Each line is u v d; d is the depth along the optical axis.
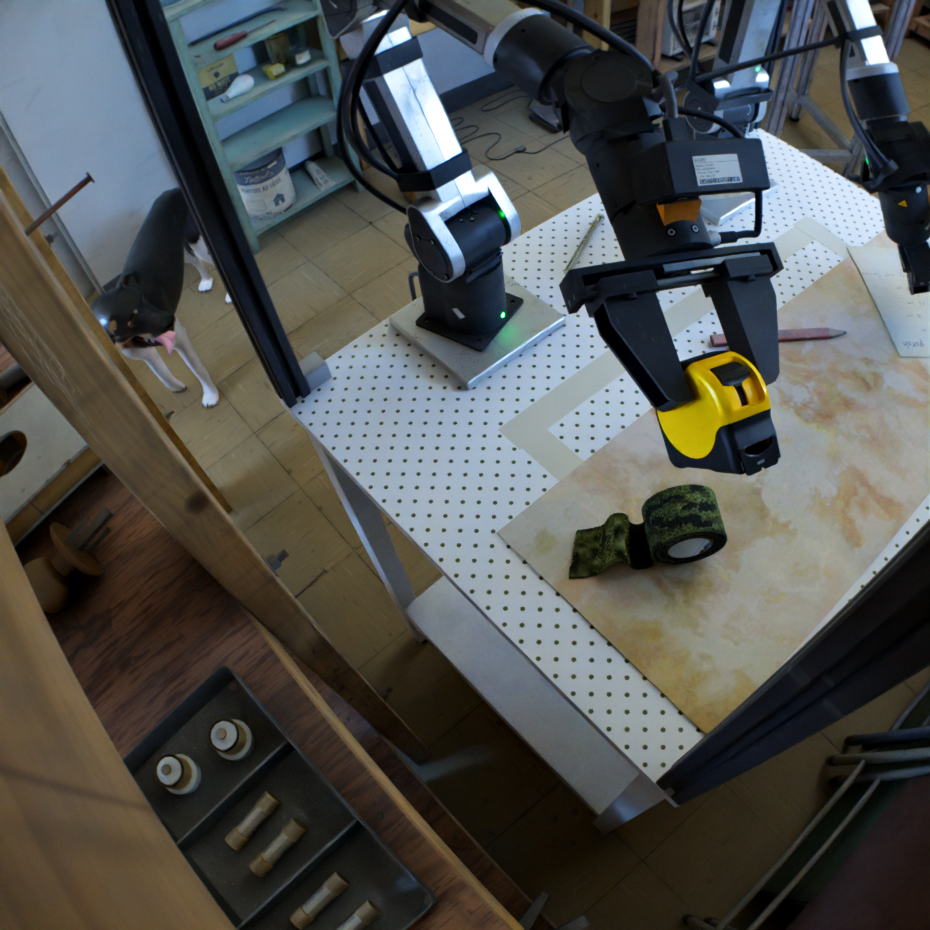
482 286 0.712
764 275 0.440
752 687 0.643
